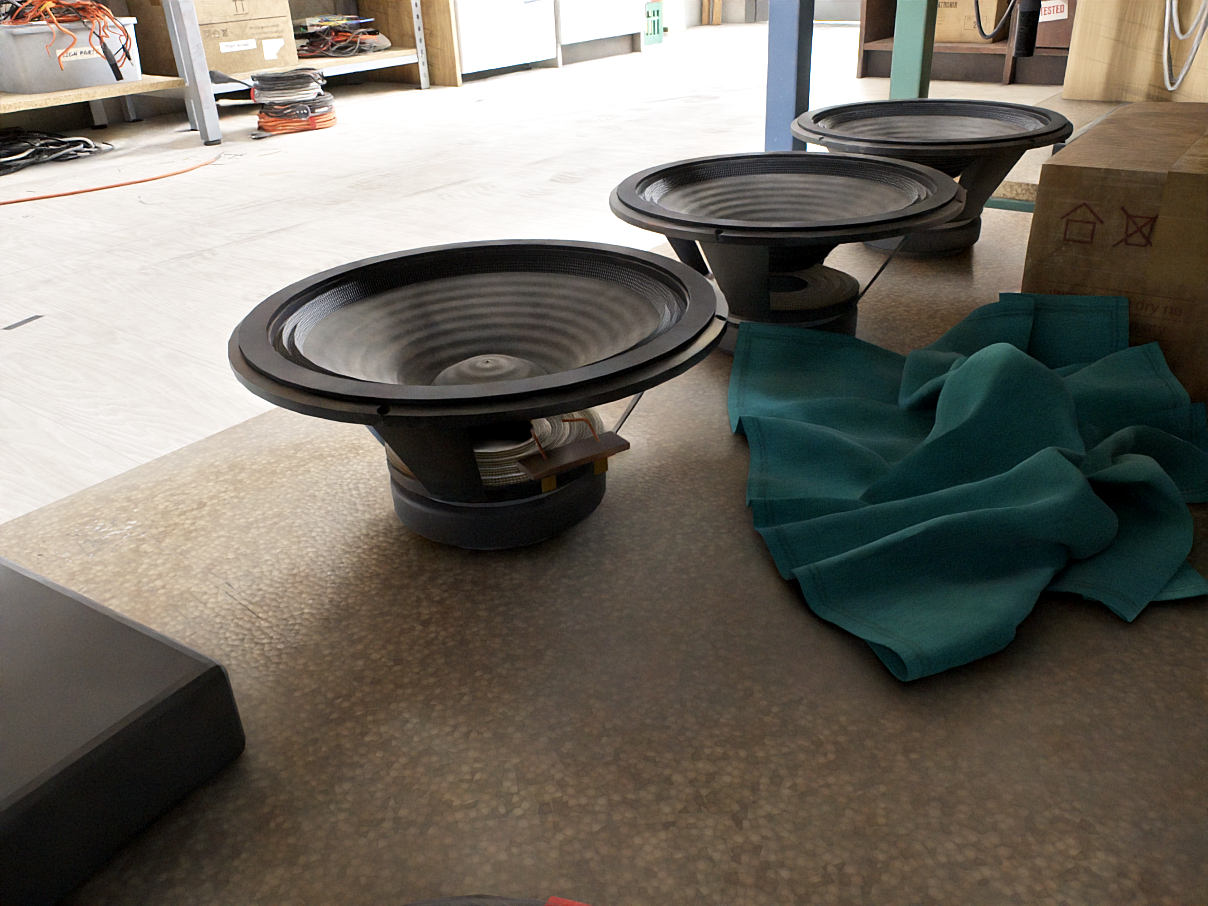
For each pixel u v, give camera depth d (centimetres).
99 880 28.8
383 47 330.1
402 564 42.9
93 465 96.9
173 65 286.0
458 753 32.7
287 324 42.1
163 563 43.8
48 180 224.9
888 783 30.8
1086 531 38.3
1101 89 139.6
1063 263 52.6
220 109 315.9
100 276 154.8
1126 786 30.3
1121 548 40.4
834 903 27.1
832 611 38.2
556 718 34.0
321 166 225.8
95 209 196.6
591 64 382.9
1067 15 271.7
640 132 247.0
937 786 30.6
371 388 34.6
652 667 36.1
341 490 49.0
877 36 317.0
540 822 30.0
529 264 49.4
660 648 37.1
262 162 233.1
